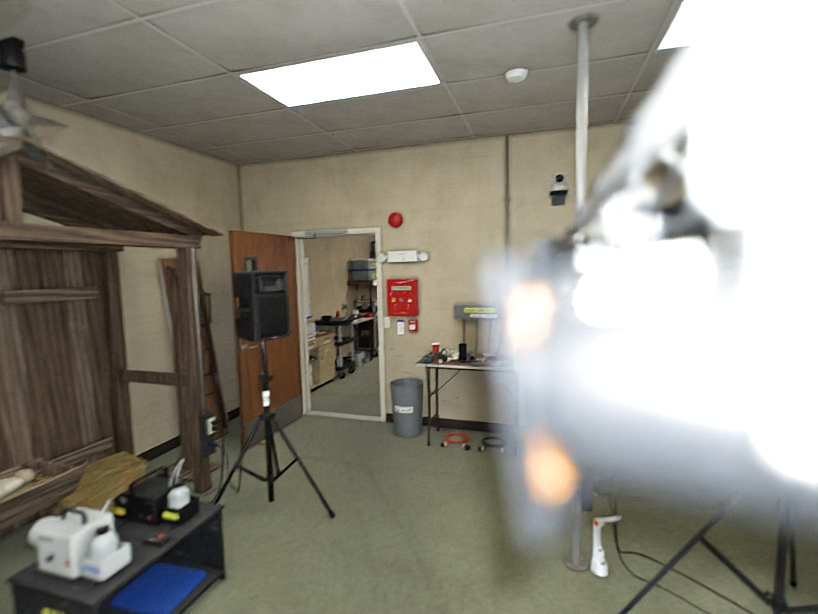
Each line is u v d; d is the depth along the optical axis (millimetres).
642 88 2940
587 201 1066
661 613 2013
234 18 2007
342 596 2159
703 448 190
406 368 4439
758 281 188
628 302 224
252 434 2849
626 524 2700
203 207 4335
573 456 242
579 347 230
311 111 3231
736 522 2696
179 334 3390
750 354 176
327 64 2490
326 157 4489
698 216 751
